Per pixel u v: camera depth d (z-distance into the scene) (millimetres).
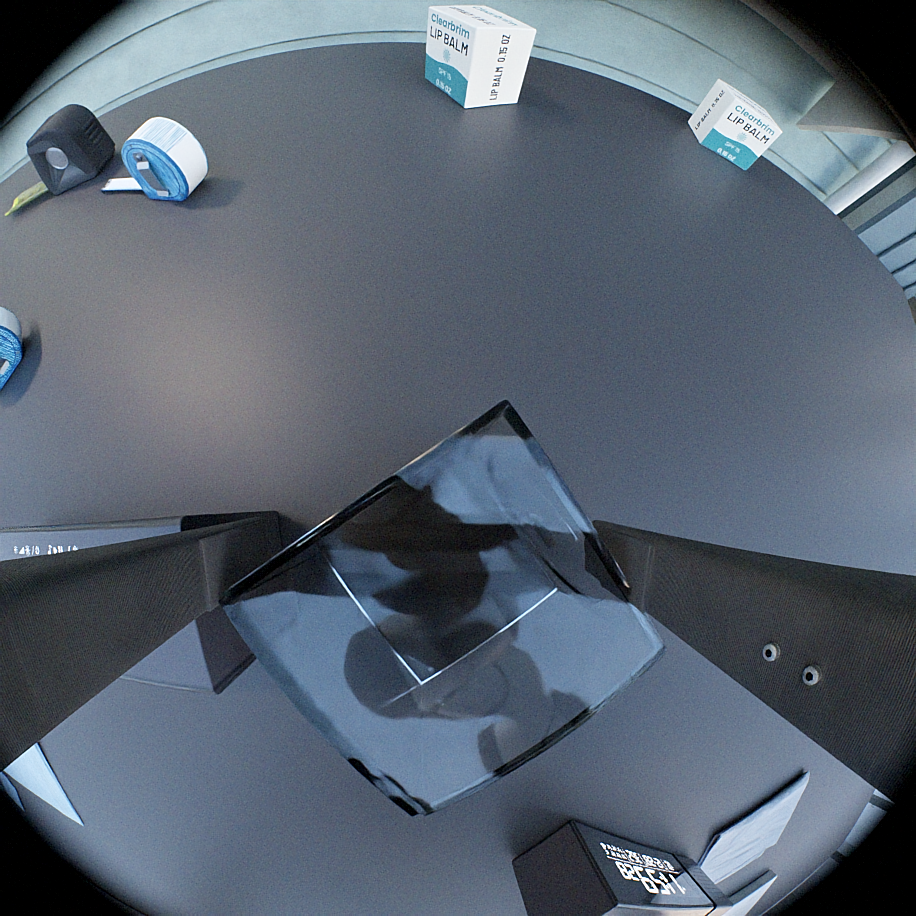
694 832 128
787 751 143
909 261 463
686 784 135
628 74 417
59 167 116
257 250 153
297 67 182
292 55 186
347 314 152
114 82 255
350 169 165
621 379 161
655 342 167
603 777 133
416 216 163
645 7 236
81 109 88
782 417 173
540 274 165
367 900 105
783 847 124
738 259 188
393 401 149
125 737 108
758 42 196
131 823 91
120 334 139
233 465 139
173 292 145
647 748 137
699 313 174
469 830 123
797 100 272
